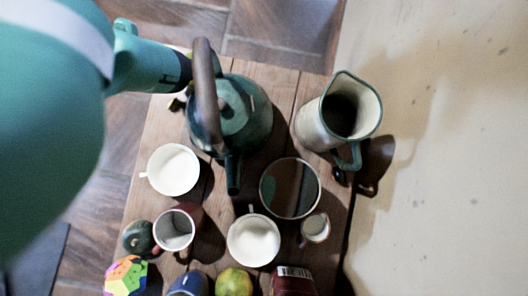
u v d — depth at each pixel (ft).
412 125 1.344
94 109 0.406
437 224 1.024
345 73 1.205
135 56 0.872
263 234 1.743
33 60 0.368
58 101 0.338
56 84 0.356
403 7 1.762
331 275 1.760
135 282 1.558
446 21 1.249
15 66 0.336
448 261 0.938
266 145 1.808
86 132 0.361
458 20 1.165
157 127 1.813
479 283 0.812
